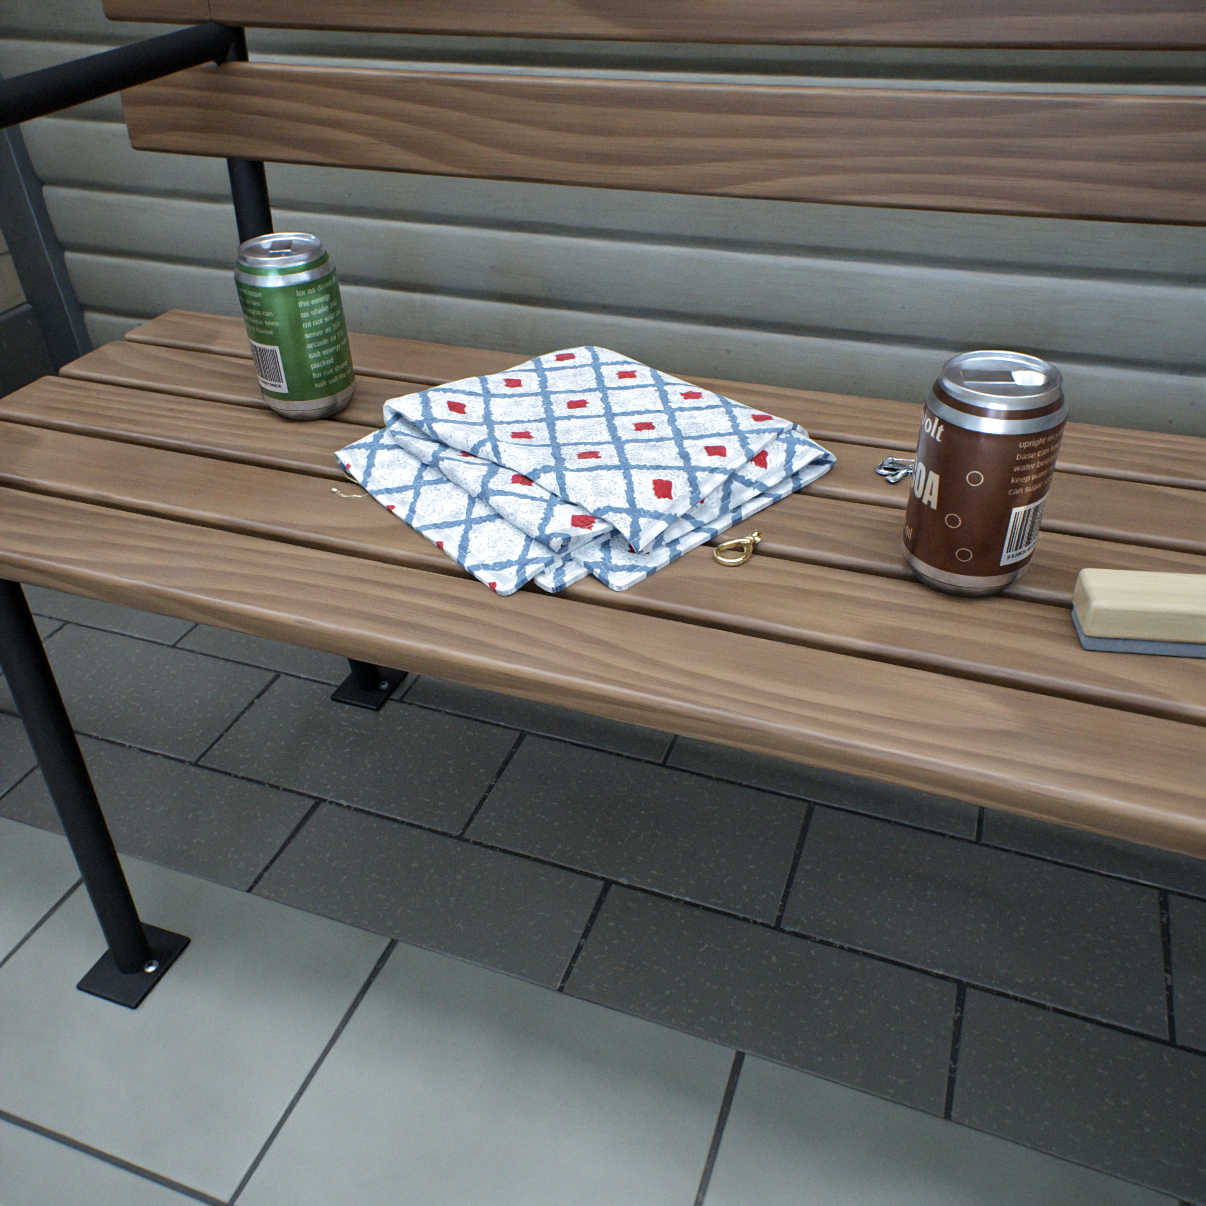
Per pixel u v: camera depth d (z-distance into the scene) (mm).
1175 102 616
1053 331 965
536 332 1153
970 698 500
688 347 1099
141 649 1271
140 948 895
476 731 1137
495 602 573
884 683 510
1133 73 845
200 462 712
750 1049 835
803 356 1061
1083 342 962
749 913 937
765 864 981
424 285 1174
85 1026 870
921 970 890
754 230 1010
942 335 1002
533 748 1114
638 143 729
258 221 870
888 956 899
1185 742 473
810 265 1012
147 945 908
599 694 516
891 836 1004
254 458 720
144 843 1025
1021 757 468
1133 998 863
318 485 683
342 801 1061
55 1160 785
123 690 1210
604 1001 872
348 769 1097
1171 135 622
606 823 1027
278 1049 847
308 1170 771
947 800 1039
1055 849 987
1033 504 528
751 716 494
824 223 984
